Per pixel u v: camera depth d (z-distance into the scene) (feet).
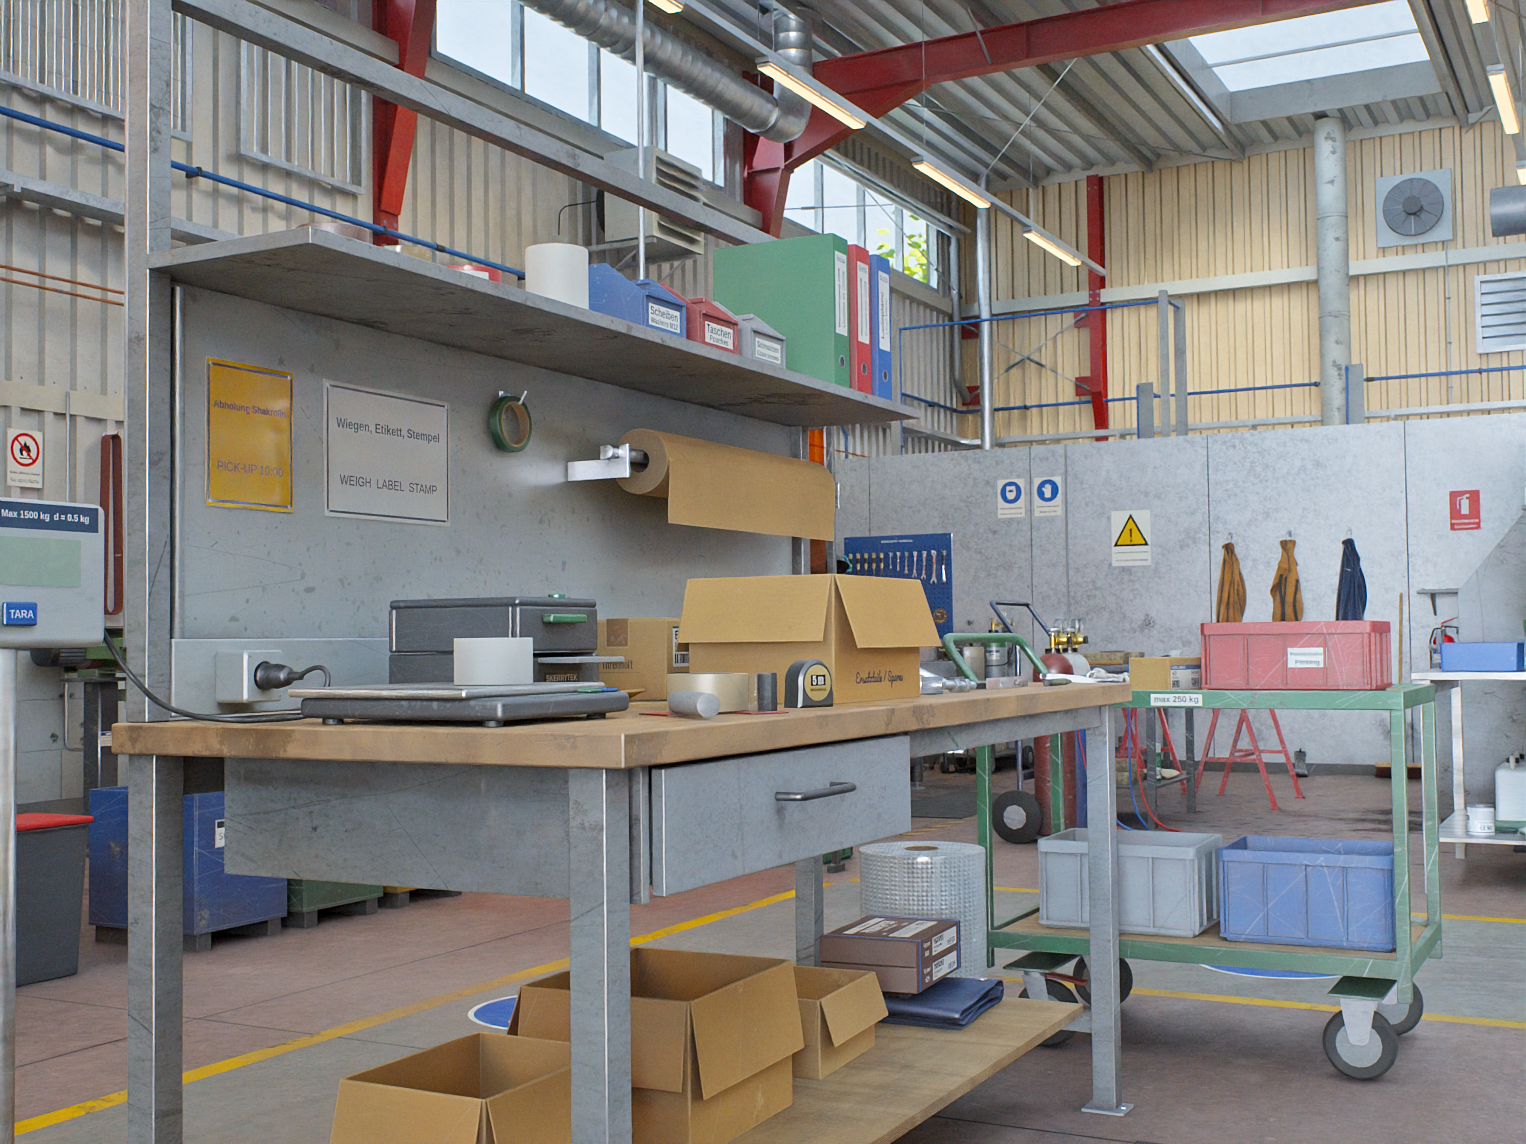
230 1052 13.533
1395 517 38.699
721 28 34.197
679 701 7.114
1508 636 26.840
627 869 6.173
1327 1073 12.486
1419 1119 11.275
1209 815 30.577
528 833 6.479
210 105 30.821
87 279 28.272
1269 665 13.003
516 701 6.481
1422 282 55.575
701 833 6.507
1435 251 55.511
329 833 6.954
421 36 34.655
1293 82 54.507
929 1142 10.889
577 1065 6.078
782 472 11.565
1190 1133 11.019
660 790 6.280
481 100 37.312
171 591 7.427
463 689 6.446
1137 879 13.440
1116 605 41.735
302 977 16.571
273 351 8.045
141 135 7.313
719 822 6.634
